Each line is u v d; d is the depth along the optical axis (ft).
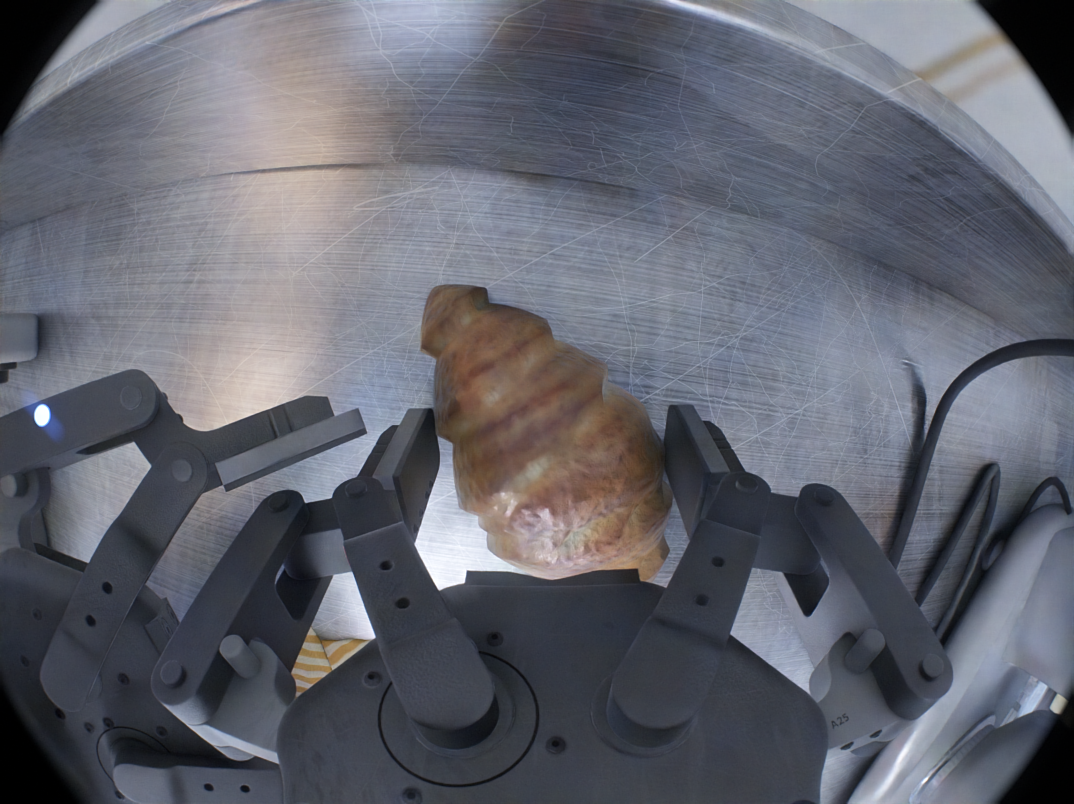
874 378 0.537
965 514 0.570
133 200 0.454
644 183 0.463
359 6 0.181
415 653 0.174
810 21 0.166
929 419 0.552
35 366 0.478
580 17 0.196
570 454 0.382
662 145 0.359
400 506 0.351
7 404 0.482
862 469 0.557
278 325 0.500
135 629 0.194
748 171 0.370
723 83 0.237
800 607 0.275
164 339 0.493
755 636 0.590
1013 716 1.597
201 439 0.261
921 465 0.546
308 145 0.401
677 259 0.506
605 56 0.235
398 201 0.484
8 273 0.439
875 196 0.325
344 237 0.488
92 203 0.445
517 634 0.214
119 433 0.212
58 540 0.531
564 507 0.374
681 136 0.334
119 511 0.527
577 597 0.235
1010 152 0.183
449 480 0.535
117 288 0.475
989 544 0.597
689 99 0.270
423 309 0.505
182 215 0.467
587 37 0.216
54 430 0.173
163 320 0.488
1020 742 0.358
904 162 0.244
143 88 0.204
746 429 0.540
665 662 0.167
